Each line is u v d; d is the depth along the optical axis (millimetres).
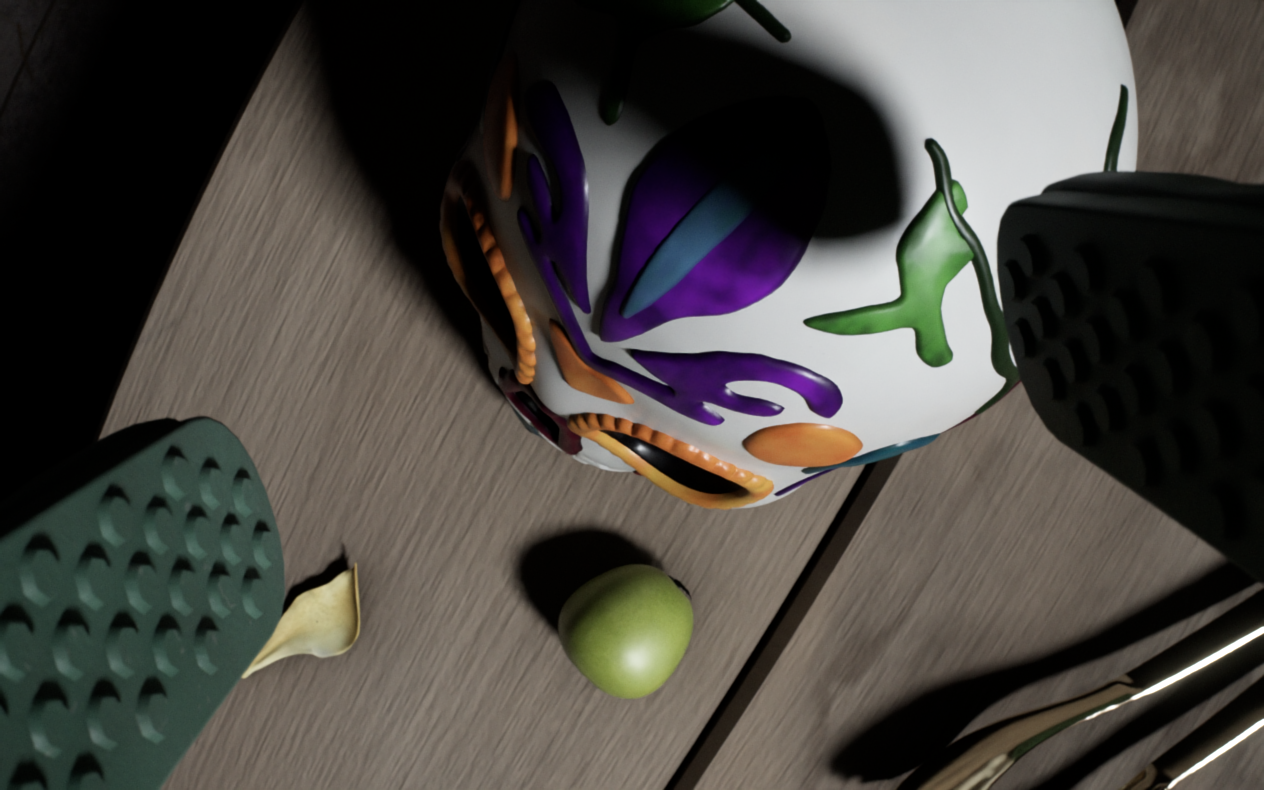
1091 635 203
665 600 188
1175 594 201
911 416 102
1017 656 205
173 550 57
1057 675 205
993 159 85
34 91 977
